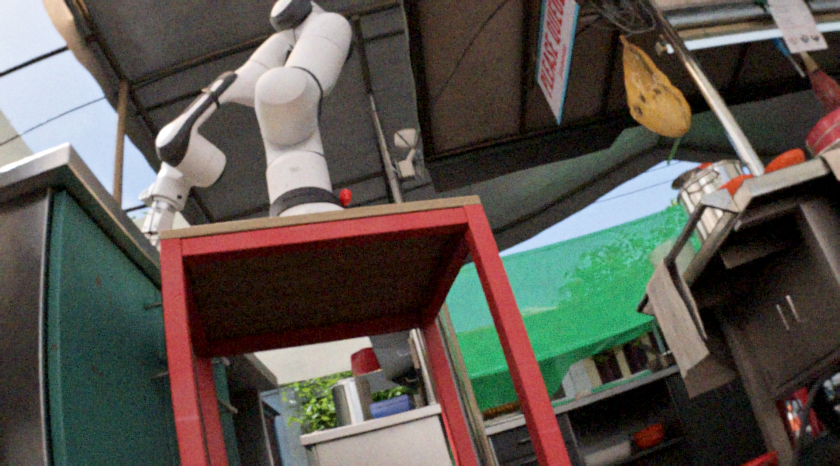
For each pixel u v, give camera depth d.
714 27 1.999
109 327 0.814
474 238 0.871
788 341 1.640
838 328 1.372
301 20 1.290
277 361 5.782
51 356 0.645
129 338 0.876
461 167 2.760
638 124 2.816
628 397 3.208
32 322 0.655
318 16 1.268
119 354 0.823
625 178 5.209
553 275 5.345
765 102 4.608
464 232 0.903
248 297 0.971
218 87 1.313
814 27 1.900
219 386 1.265
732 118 1.663
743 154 1.617
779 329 1.684
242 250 0.795
